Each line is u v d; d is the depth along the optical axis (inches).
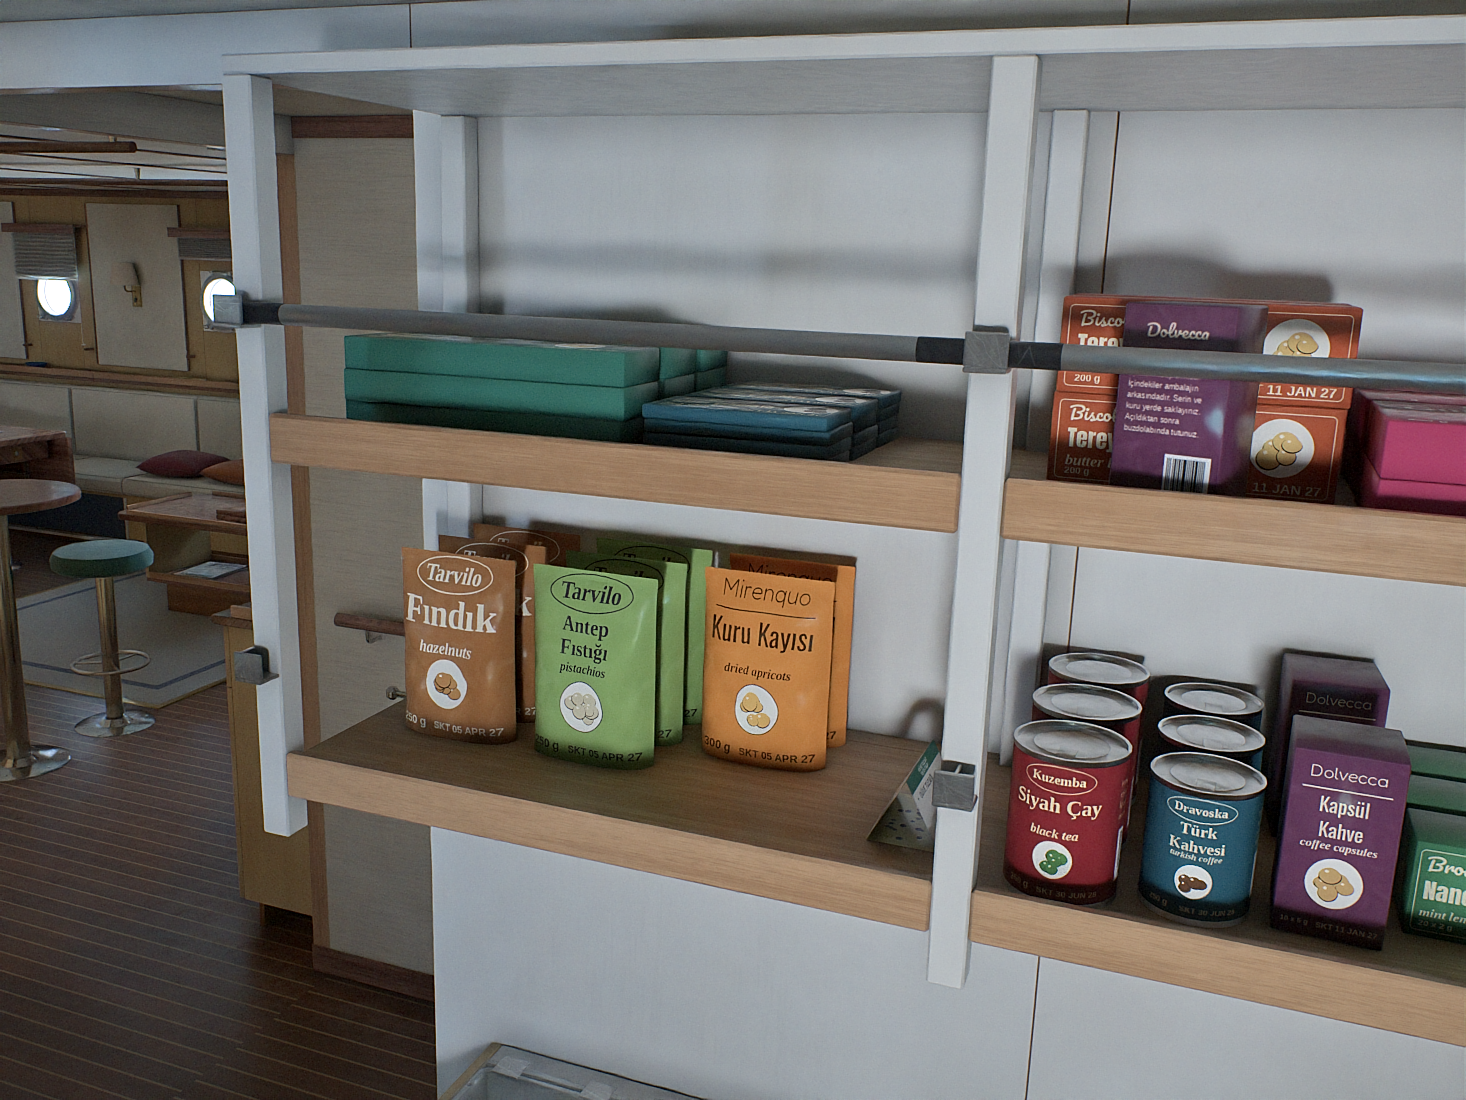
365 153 107.04
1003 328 35.06
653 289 53.73
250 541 46.10
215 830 156.98
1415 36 30.28
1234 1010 50.99
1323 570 33.42
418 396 46.58
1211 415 35.09
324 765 46.96
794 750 49.67
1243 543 33.94
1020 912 38.31
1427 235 43.24
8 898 139.64
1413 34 30.28
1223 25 31.67
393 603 115.34
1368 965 35.25
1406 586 45.64
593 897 61.10
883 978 56.36
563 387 44.44
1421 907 38.66
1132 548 35.00
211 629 235.97
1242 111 44.49
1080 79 37.96
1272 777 46.41
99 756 178.07
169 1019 118.99
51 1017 118.77
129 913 137.29
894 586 52.54
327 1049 115.26
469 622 50.77
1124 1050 52.99
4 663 170.37
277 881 133.24
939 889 39.11
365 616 116.77
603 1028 62.45
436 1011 66.10
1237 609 47.88
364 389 47.33
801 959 57.67
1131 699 44.44
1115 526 35.04
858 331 50.94
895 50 34.61
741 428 42.20
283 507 46.04
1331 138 43.68
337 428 43.73
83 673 182.89
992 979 54.49
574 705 49.63
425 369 46.27
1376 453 35.65
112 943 131.41
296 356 113.72
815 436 41.38
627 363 43.59
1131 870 42.57
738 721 50.20
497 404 45.49
